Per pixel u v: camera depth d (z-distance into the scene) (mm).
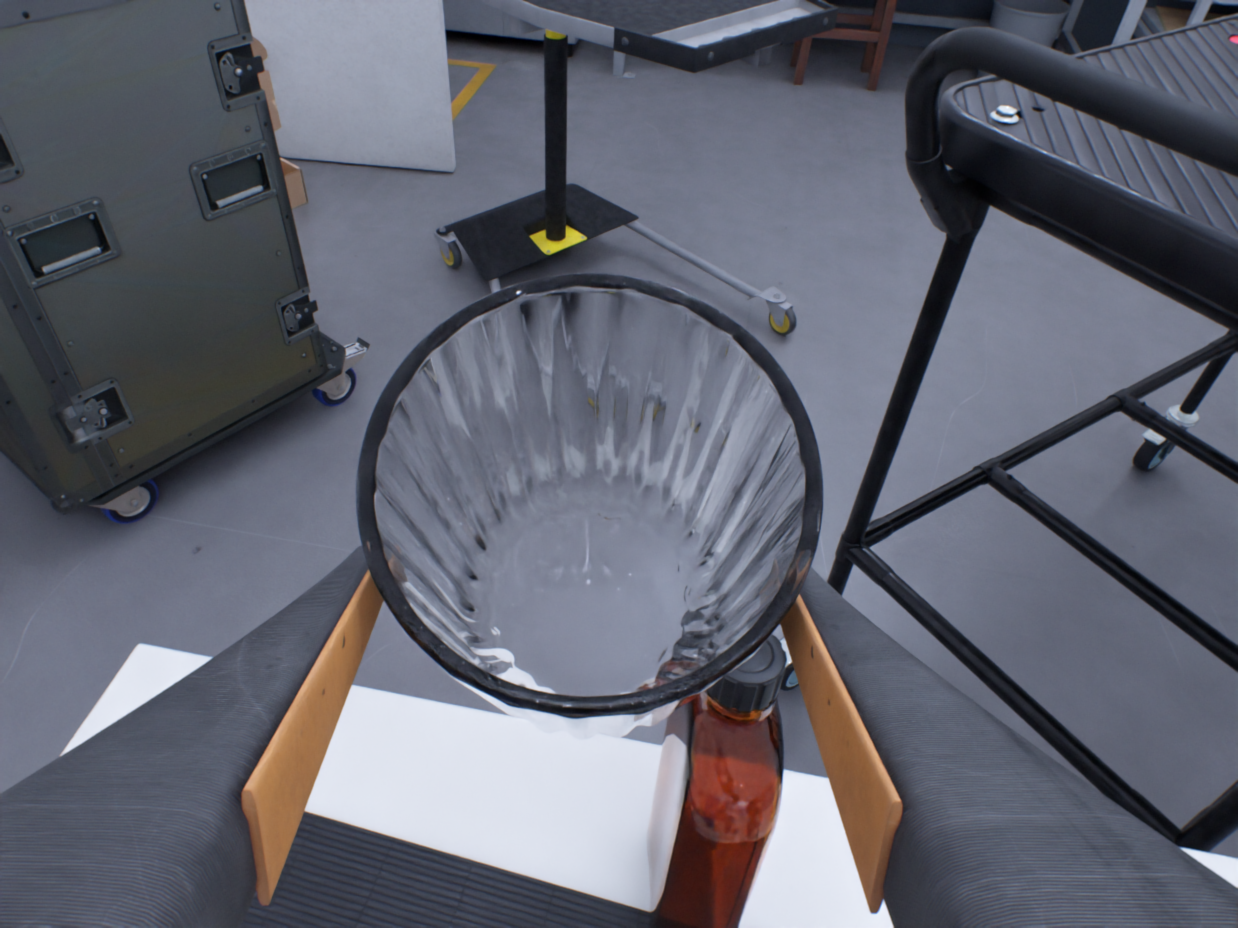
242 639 108
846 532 1218
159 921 69
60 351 1315
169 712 93
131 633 1459
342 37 2446
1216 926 70
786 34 1542
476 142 2870
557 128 2033
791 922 475
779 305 2108
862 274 2382
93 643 1442
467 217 2511
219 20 1265
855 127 3091
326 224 2448
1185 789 1341
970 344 2166
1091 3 3512
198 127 1316
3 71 1093
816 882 491
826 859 500
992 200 842
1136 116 558
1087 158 761
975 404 1997
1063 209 759
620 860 495
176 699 95
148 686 560
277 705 96
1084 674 1484
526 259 2175
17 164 1152
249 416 1655
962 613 1565
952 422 1947
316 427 1844
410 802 513
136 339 1403
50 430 1364
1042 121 818
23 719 1340
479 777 526
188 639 1456
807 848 504
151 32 1203
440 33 2411
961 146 821
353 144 2662
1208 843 901
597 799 520
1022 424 1953
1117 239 729
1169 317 2294
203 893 75
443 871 482
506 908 470
